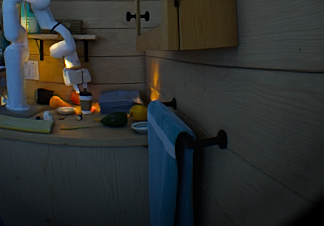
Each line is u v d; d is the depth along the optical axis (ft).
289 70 0.860
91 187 2.375
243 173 1.048
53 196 2.267
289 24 0.877
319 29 0.695
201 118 1.802
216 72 1.595
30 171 2.311
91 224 2.221
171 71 2.824
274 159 0.819
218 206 1.229
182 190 1.478
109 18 4.930
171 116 1.855
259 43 1.102
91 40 4.806
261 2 1.095
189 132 1.509
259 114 1.027
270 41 1.009
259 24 1.110
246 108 1.160
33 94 4.439
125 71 4.771
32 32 4.258
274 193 0.728
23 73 3.452
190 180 1.435
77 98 4.212
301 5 0.803
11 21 3.482
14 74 3.314
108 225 2.248
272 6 1.003
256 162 0.955
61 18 4.810
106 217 2.282
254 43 1.148
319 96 0.647
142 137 2.565
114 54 4.810
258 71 1.097
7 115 2.999
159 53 3.528
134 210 2.355
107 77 4.706
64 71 3.841
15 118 2.818
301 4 0.803
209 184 1.456
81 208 2.275
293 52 0.838
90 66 4.706
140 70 4.810
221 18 1.322
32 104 3.936
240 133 1.178
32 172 2.312
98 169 2.446
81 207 2.279
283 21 0.919
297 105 0.762
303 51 0.776
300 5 0.809
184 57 2.340
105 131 2.778
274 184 0.755
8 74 3.308
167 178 1.490
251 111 1.105
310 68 0.724
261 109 1.017
